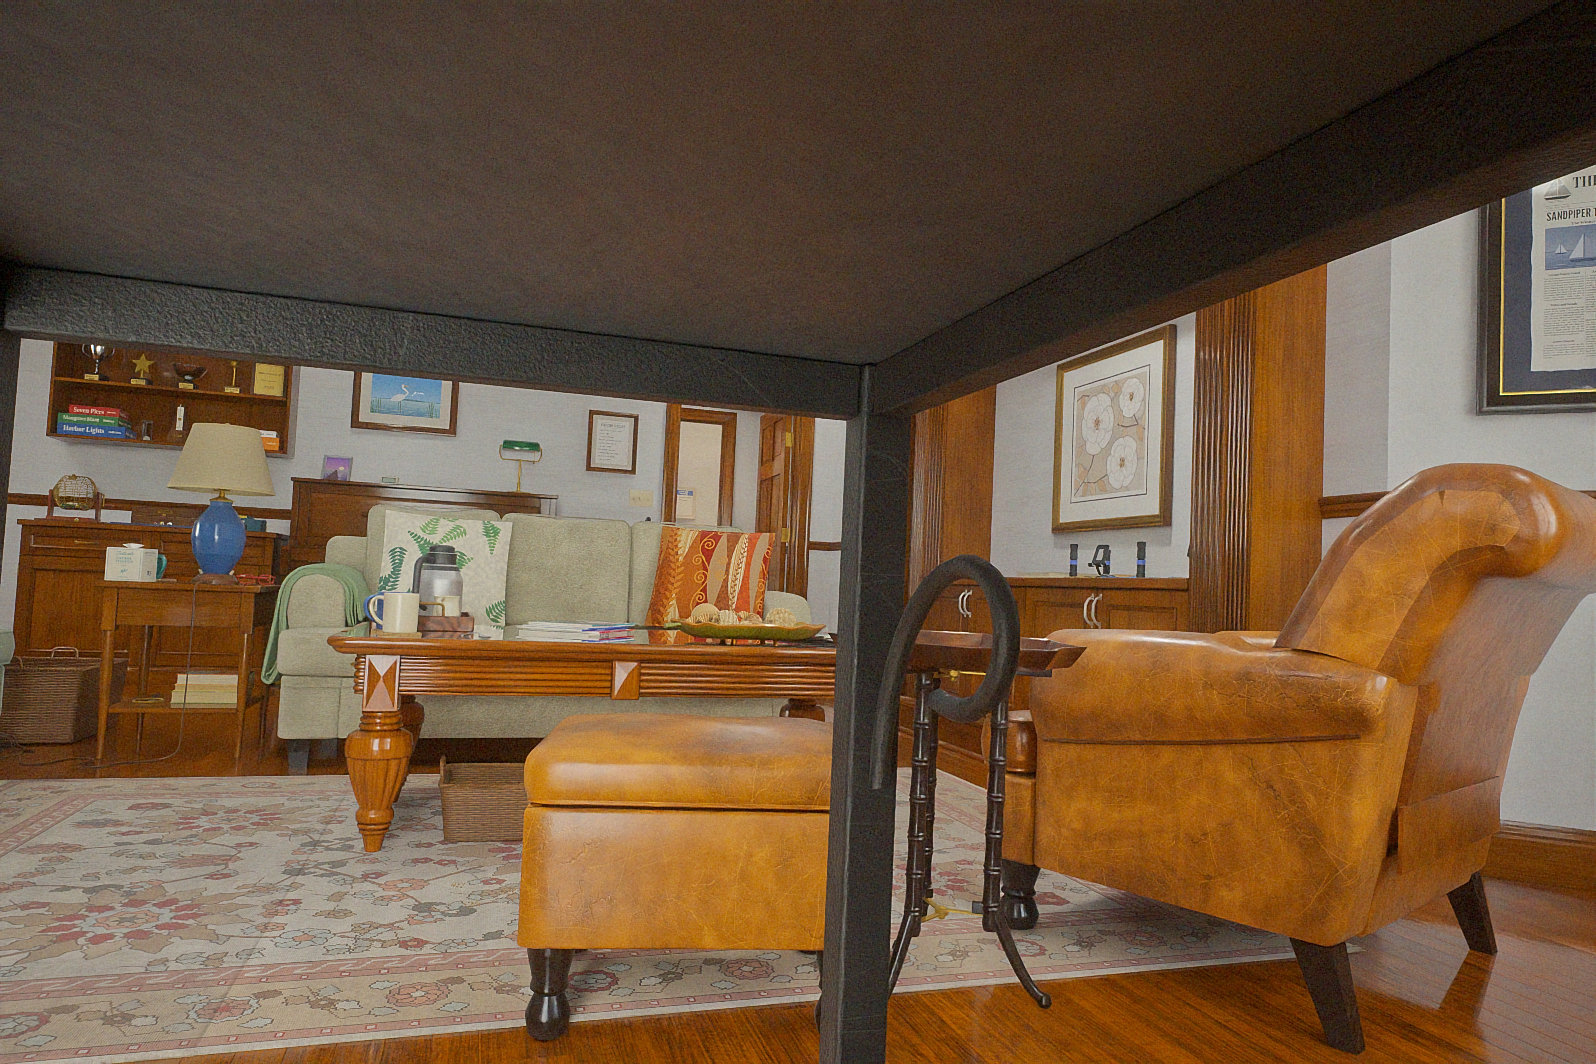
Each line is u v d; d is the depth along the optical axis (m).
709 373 0.281
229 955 1.719
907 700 4.881
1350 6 0.111
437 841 2.507
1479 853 2.027
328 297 0.250
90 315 0.235
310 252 0.215
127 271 0.235
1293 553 2.991
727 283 0.224
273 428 6.128
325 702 3.374
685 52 0.127
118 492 5.872
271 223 0.198
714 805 1.479
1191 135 0.143
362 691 2.356
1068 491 4.309
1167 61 0.124
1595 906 2.410
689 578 4.148
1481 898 2.061
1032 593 3.902
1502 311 2.705
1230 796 1.686
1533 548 1.406
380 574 3.828
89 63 0.137
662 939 1.465
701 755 1.490
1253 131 0.141
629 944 1.460
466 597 3.850
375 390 6.301
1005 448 4.903
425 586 2.871
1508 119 0.112
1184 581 3.033
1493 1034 1.640
